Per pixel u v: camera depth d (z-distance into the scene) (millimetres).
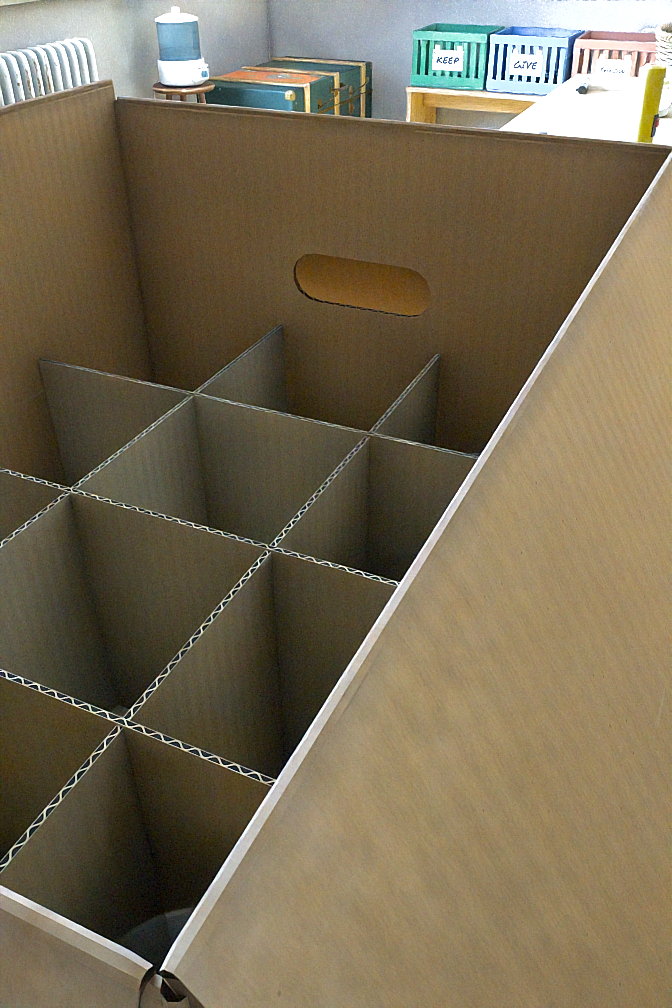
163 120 542
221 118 524
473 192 483
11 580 397
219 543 393
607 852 186
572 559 207
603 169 448
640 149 437
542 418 211
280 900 112
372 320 554
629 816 198
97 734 312
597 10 3842
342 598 377
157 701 319
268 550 381
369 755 132
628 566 235
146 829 335
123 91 3626
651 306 309
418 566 157
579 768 185
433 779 143
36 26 3132
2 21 2994
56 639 438
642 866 198
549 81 3740
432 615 154
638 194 448
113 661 483
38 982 110
